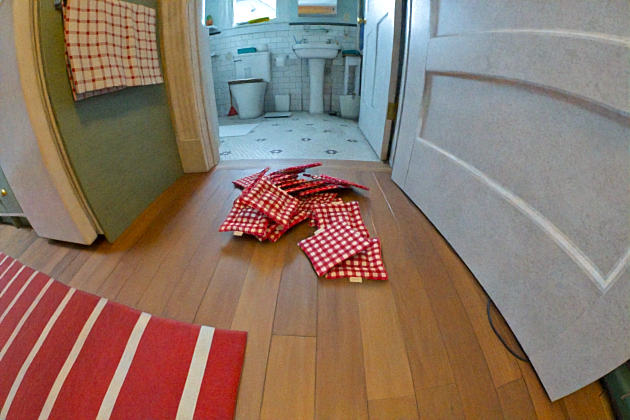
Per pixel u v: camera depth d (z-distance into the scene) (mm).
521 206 311
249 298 428
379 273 469
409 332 359
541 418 155
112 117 487
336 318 393
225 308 405
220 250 543
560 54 145
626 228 104
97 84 354
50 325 272
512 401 206
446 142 531
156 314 373
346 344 349
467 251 477
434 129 574
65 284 381
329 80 2437
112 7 283
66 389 182
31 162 290
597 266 152
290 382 293
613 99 87
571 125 178
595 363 112
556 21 123
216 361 309
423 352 323
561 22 115
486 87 345
